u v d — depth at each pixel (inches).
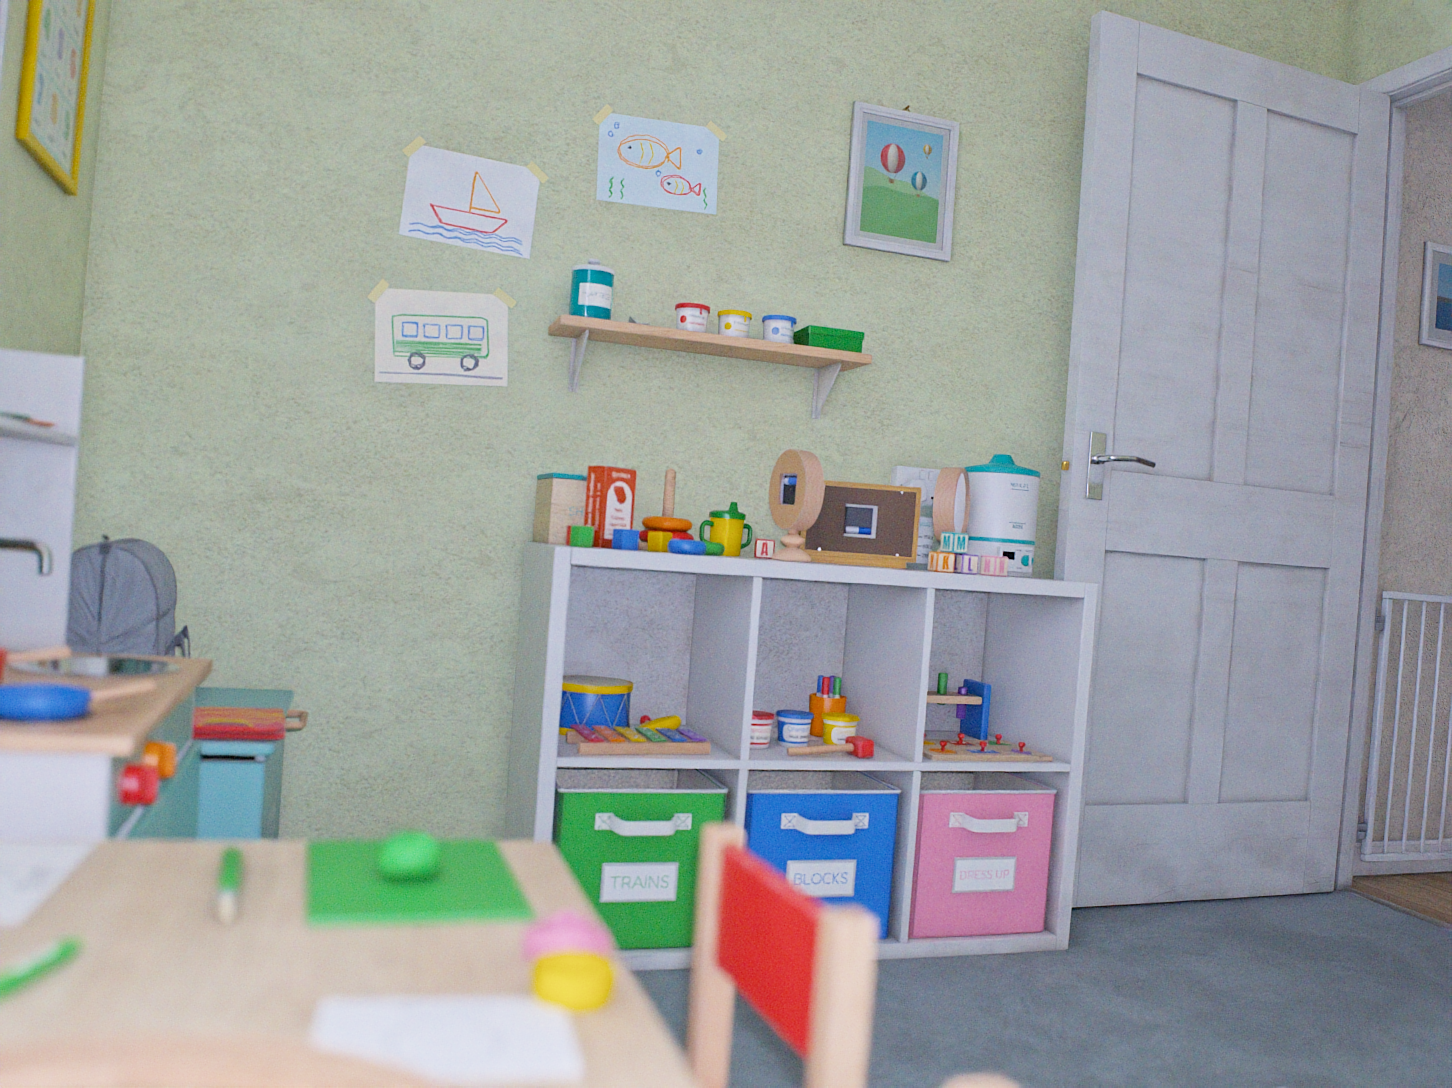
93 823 40.84
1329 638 111.77
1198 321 105.84
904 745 88.98
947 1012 77.44
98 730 41.78
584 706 87.45
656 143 95.90
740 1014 74.75
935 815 88.72
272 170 86.94
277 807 82.73
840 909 32.28
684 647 96.87
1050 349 107.91
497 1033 26.99
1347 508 112.05
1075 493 101.15
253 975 29.24
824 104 100.37
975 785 103.71
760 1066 67.34
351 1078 23.22
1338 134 111.09
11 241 65.34
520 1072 25.11
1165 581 105.43
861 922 31.48
